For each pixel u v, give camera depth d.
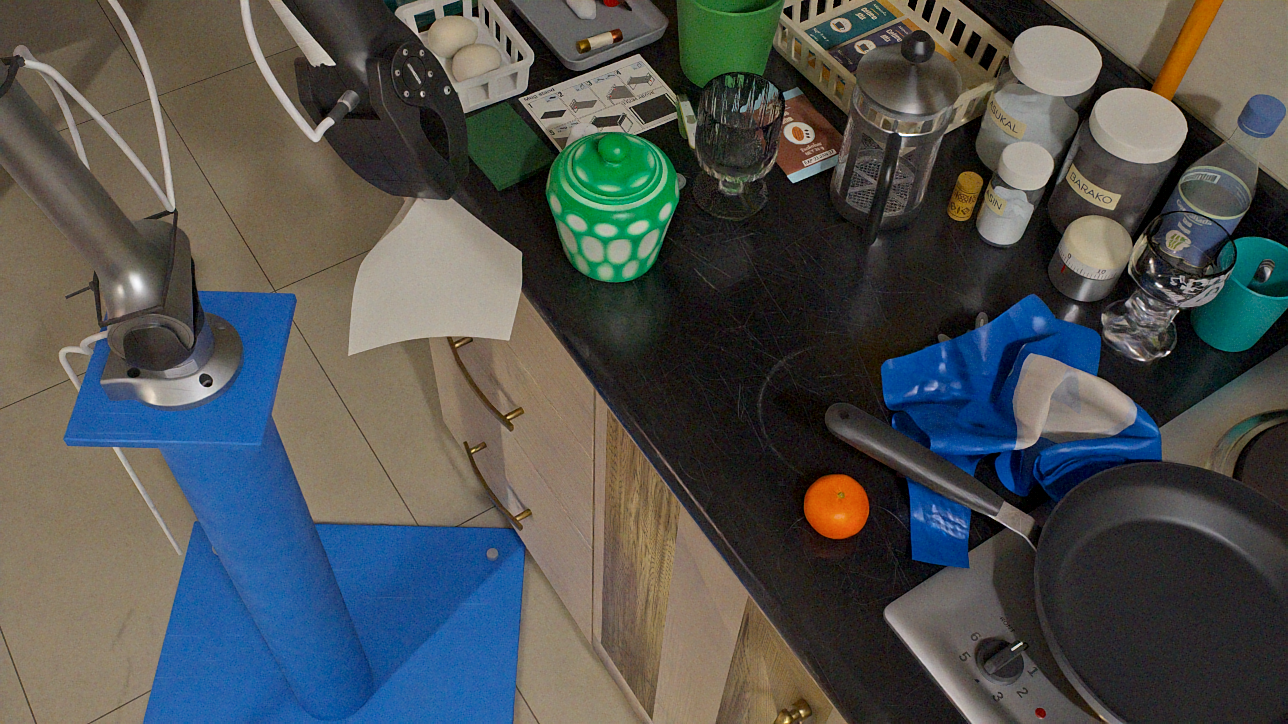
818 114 1.253
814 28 1.323
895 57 1.066
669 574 1.227
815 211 1.182
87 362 2.074
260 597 1.377
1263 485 0.994
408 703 1.737
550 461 1.441
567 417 1.295
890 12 1.351
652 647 1.413
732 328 1.092
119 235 0.931
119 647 1.781
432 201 0.933
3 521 1.892
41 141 0.843
